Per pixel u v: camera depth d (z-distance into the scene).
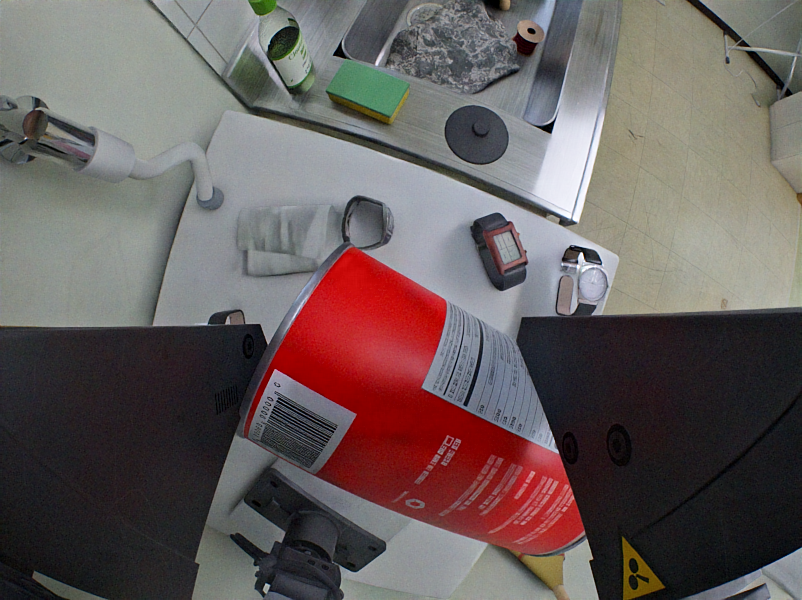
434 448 0.087
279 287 0.368
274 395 0.084
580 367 0.068
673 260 1.296
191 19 0.246
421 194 0.364
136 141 0.271
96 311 0.294
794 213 1.296
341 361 0.086
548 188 0.455
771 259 1.311
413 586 0.401
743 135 1.257
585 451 0.063
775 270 1.317
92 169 0.176
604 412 0.057
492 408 0.093
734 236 1.296
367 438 0.086
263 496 0.355
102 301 0.301
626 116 1.247
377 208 0.364
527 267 0.371
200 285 0.365
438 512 0.093
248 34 0.343
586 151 0.451
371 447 0.086
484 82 0.592
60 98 0.158
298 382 0.084
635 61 1.226
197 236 0.361
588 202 1.272
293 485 0.359
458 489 0.089
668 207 1.279
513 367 0.104
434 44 0.571
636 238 1.286
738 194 1.281
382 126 0.444
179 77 0.286
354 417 0.085
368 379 0.086
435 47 0.572
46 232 0.197
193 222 0.360
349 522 0.366
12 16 0.077
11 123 0.080
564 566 0.589
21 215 0.164
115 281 0.316
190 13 0.239
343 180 0.361
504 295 0.373
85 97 0.183
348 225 0.358
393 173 0.362
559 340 0.079
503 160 0.451
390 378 0.088
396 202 0.364
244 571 0.376
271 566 0.232
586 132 0.449
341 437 0.086
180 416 0.059
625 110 1.245
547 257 0.371
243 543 0.269
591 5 0.431
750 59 1.218
